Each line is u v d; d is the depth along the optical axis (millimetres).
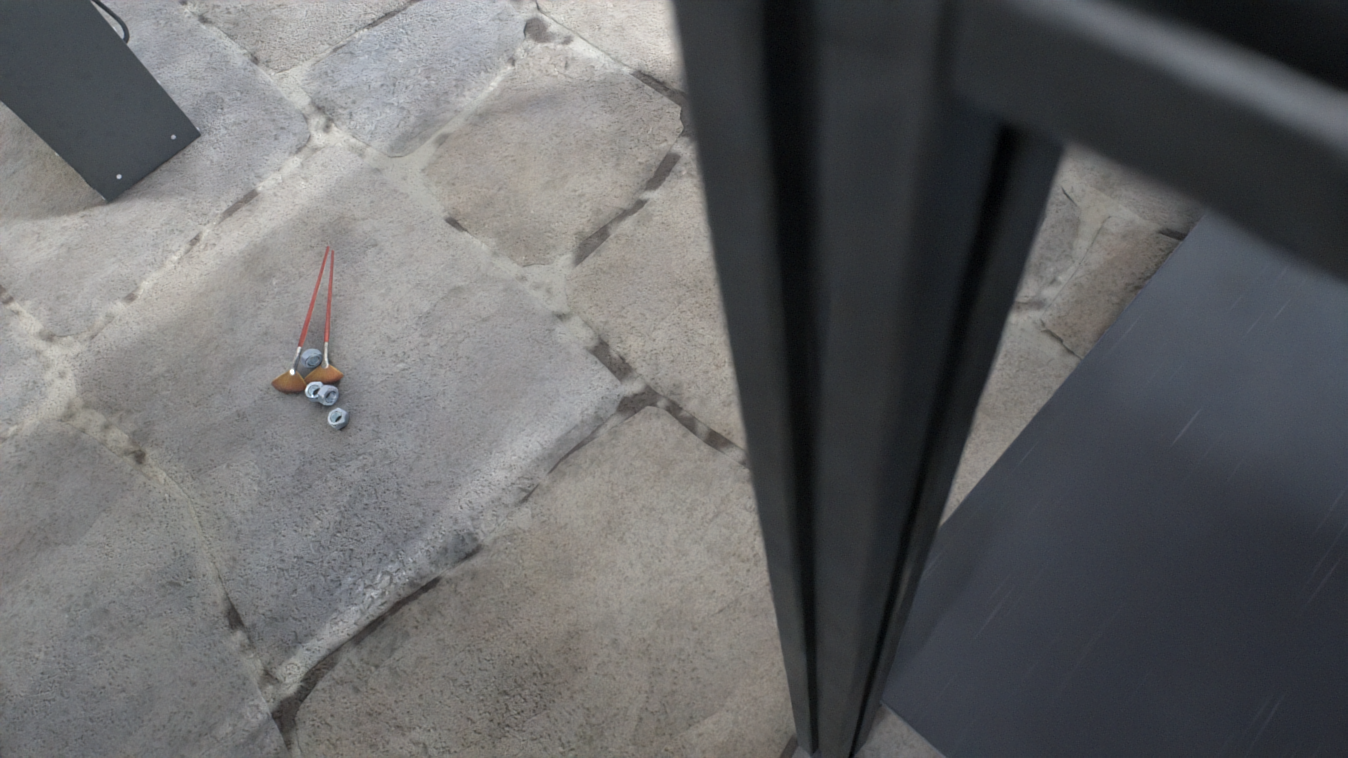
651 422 983
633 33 1281
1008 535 632
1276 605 583
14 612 993
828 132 112
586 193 1153
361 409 1050
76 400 1128
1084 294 970
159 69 1414
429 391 1047
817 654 446
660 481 947
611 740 832
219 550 991
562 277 1099
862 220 120
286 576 962
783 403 197
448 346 1073
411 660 897
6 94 1111
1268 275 695
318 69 1353
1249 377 659
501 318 1080
